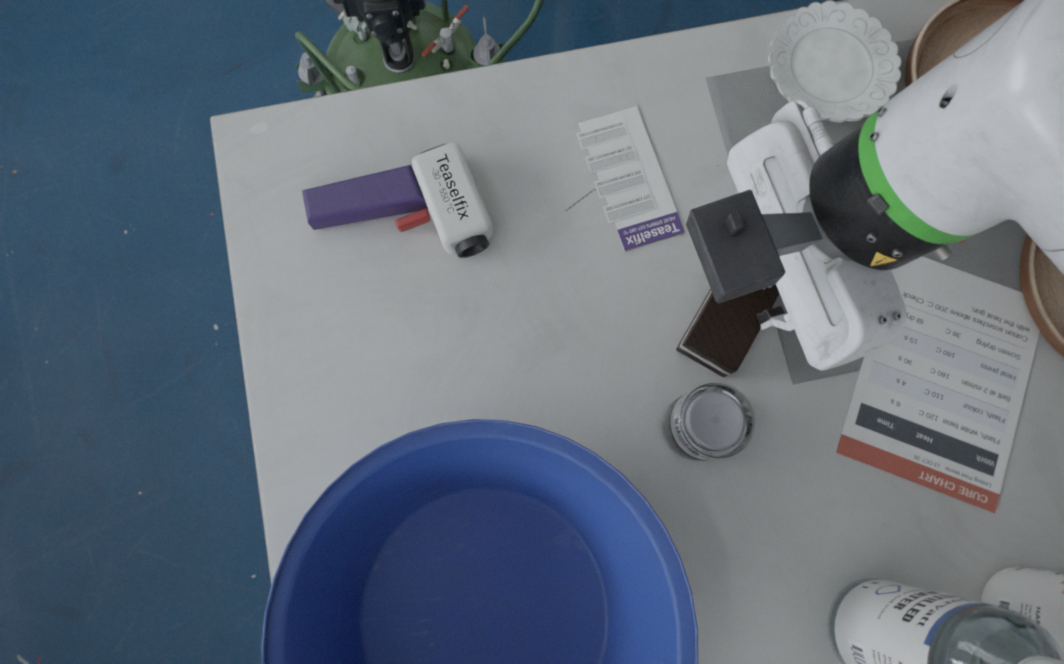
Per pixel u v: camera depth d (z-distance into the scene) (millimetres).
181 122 1648
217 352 1541
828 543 676
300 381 704
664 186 745
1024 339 715
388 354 710
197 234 1594
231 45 1687
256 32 1695
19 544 1460
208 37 1691
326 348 711
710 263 531
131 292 1567
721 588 667
